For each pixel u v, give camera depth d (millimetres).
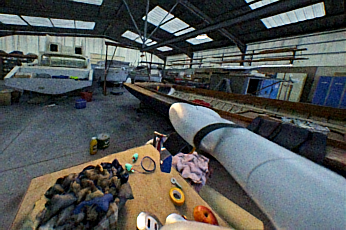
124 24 7636
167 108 1485
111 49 11589
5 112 2483
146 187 470
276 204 86
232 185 1078
